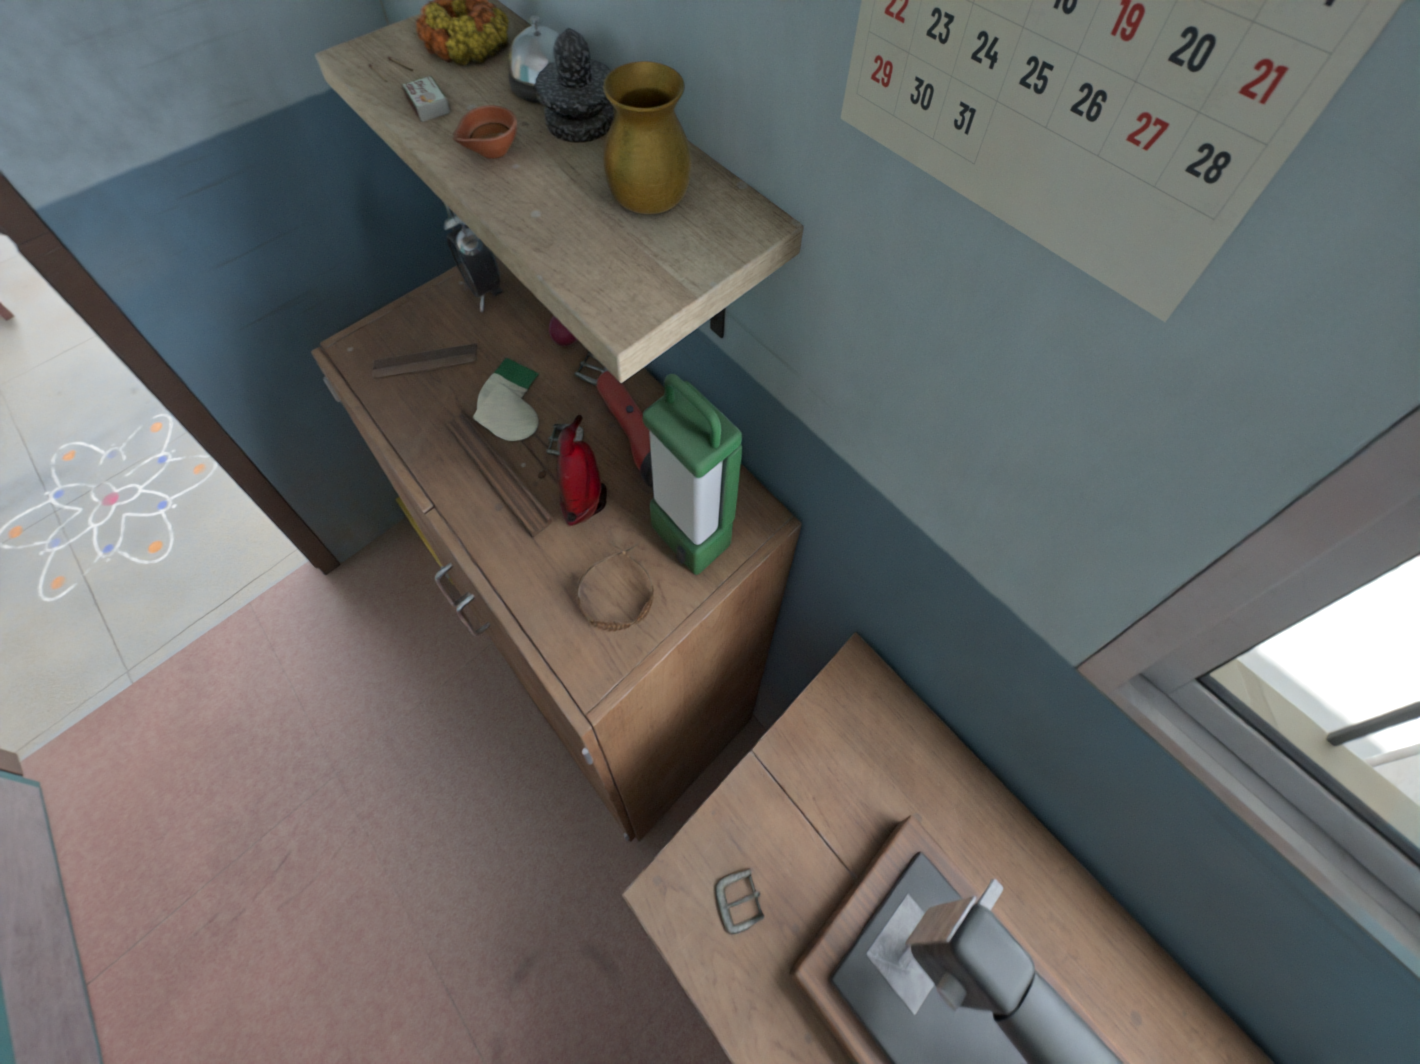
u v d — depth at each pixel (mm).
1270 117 332
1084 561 574
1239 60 330
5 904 1267
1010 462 581
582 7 716
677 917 771
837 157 555
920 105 473
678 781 1402
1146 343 438
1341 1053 644
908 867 749
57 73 908
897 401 652
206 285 1190
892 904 728
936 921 588
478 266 1034
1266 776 582
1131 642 583
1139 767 655
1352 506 395
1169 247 397
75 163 973
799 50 529
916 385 621
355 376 1029
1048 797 810
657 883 788
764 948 758
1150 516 502
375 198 1317
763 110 591
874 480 749
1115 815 725
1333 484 397
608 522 907
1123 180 397
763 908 778
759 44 557
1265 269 367
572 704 784
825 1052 712
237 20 1011
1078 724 694
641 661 811
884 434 694
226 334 1263
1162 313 419
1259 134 339
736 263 595
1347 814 540
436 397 1011
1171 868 698
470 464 950
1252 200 355
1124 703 628
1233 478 439
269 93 1093
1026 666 711
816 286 657
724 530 838
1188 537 486
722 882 784
